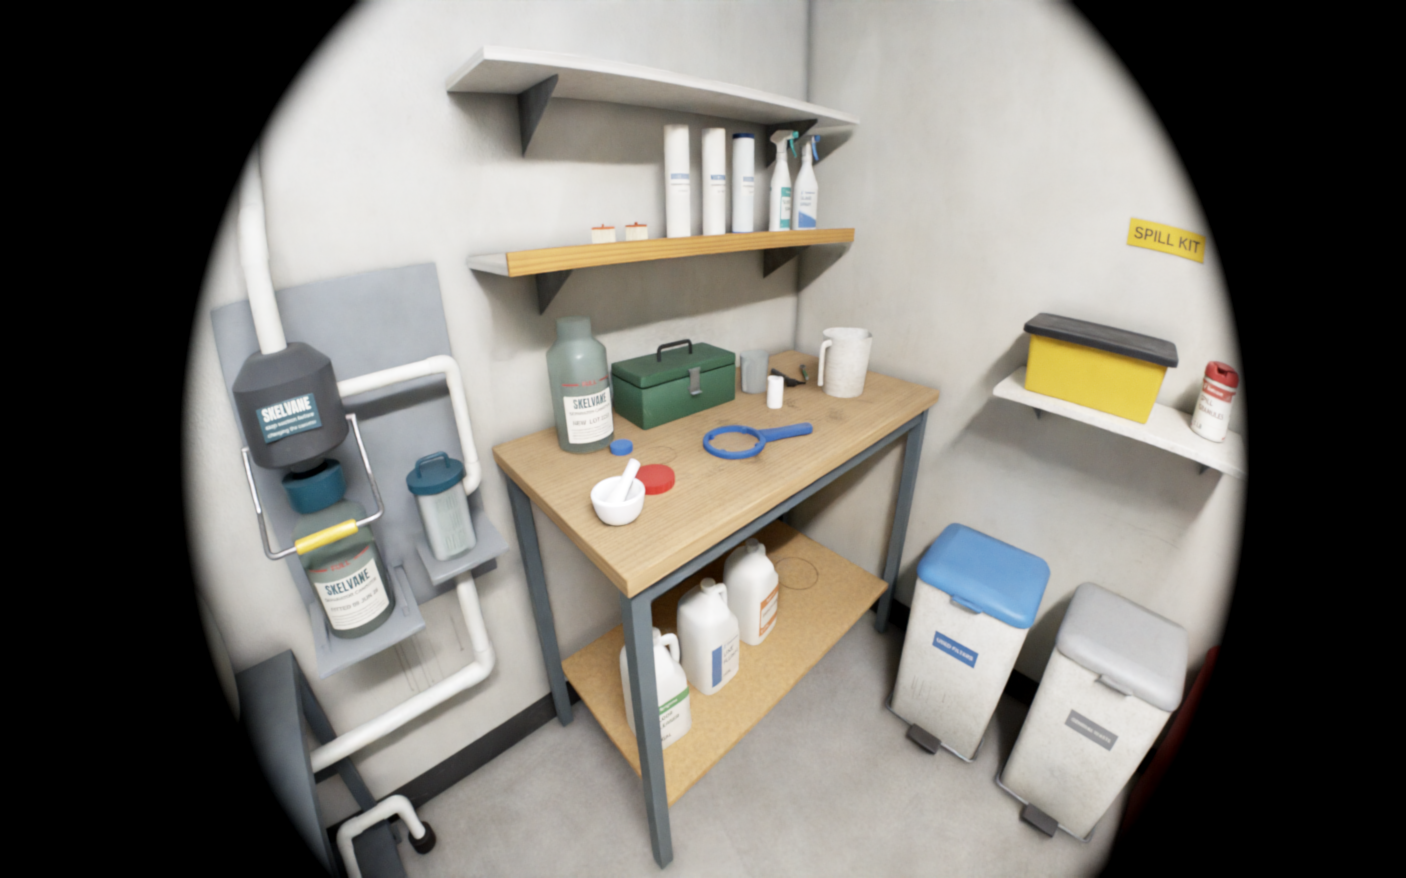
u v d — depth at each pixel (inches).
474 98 35.34
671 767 46.31
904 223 56.74
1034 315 48.69
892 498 68.84
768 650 59.09
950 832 47.27
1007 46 42.43
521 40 36.24
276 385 25.35
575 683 54.84
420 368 34.76
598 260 36.71
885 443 53.01
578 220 44.88
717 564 73.25
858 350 53.25
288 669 33.34
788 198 55.49
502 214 39.84
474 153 36.72
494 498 46.90
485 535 41.41
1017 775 48.79
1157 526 44.03
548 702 59.29
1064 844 44.00
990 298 51.72
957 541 54.78
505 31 35.14
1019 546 56.45
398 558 41.12
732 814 50.33
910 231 56.47
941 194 52.44
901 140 53.93
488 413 44.12
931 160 52.10
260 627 33.97
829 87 58.47
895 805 50.40
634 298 51.85
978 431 56.90
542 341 45.90
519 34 35.96
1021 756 47.89
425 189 35.02
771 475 40.10
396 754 45.98
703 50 48.46
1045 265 46.48
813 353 72.47
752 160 51.36
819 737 58.22
